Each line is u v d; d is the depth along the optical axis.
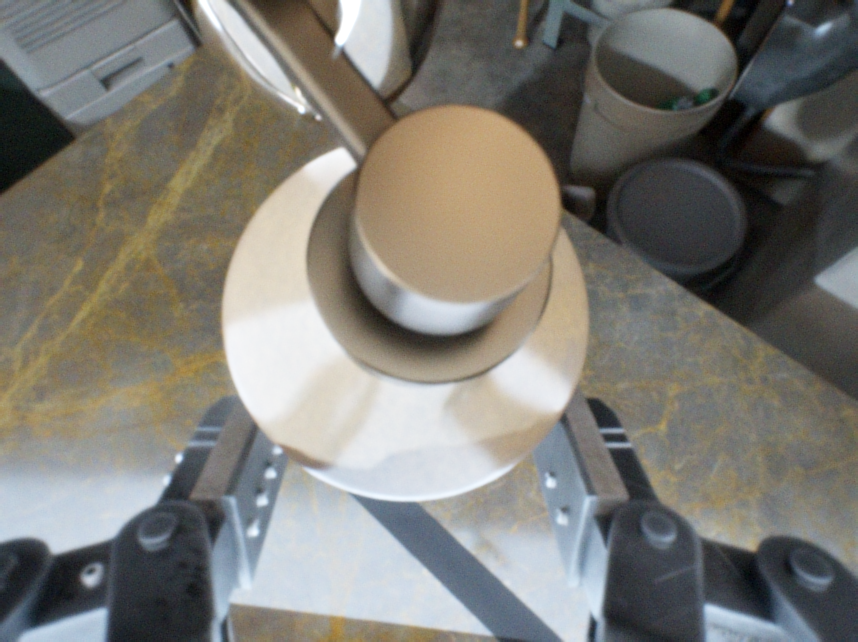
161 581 0.071
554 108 1.605
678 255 1.132
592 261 0.444
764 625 0.073
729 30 1.691
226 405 0.110
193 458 0.097
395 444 0.087
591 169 1.397
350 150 0.054
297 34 0.052
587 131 1.322
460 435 0.088
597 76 1.173
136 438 0.404
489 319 0.057
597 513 0.088
